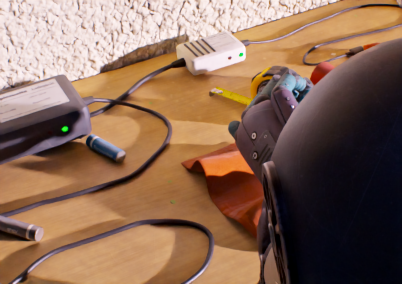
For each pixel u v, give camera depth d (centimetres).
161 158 83.9
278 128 66.8
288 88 69.4
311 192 19.8
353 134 19.4
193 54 95.7
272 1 105.4
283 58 98.9
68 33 93.4
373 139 18.9
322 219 19.5
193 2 99.5
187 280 69.2
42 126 82.8
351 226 18.9
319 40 102.0
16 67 92.7
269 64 97.9
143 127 88.6
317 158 19.9
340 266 19.3
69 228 75.9
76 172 82.7
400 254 18.3
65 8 91.4
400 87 19.4
